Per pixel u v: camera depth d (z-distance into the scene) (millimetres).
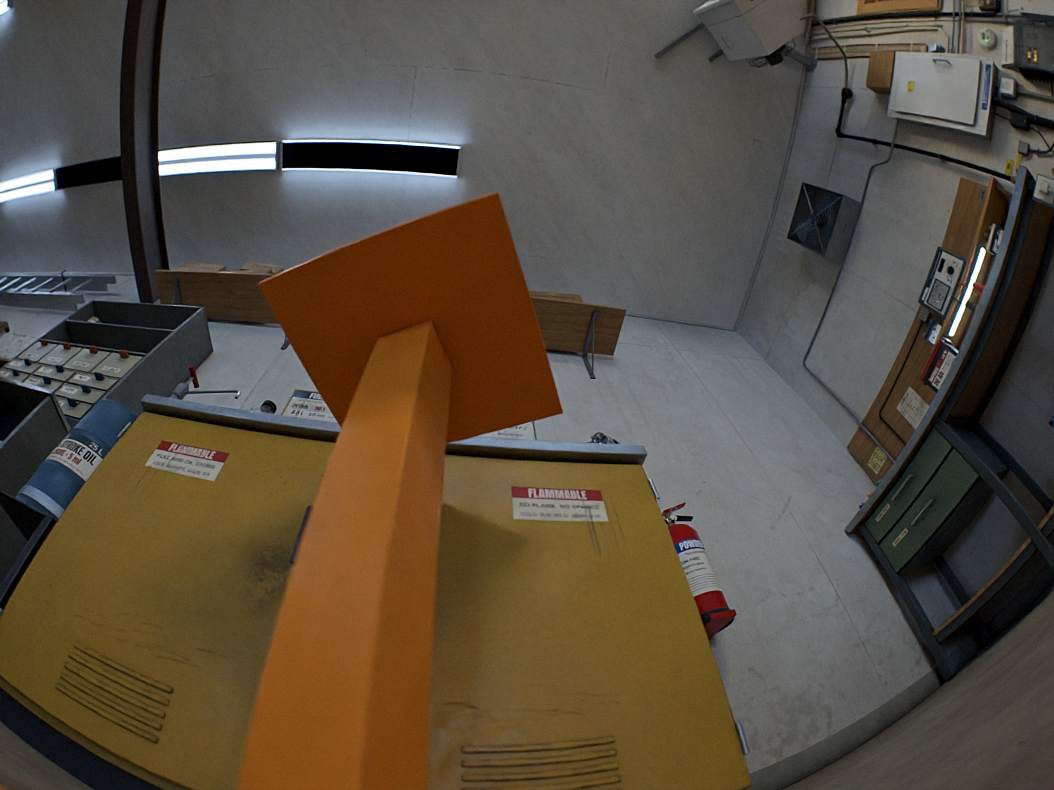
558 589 672
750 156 2565
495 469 921
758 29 1622
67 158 2165
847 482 1691
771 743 680
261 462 820
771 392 2433
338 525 359
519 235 2876
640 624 614
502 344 730
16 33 1333
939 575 1090
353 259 642
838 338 2113
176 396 1187
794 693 807
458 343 726
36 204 2292
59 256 2598
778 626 1031
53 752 199
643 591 676
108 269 2743
